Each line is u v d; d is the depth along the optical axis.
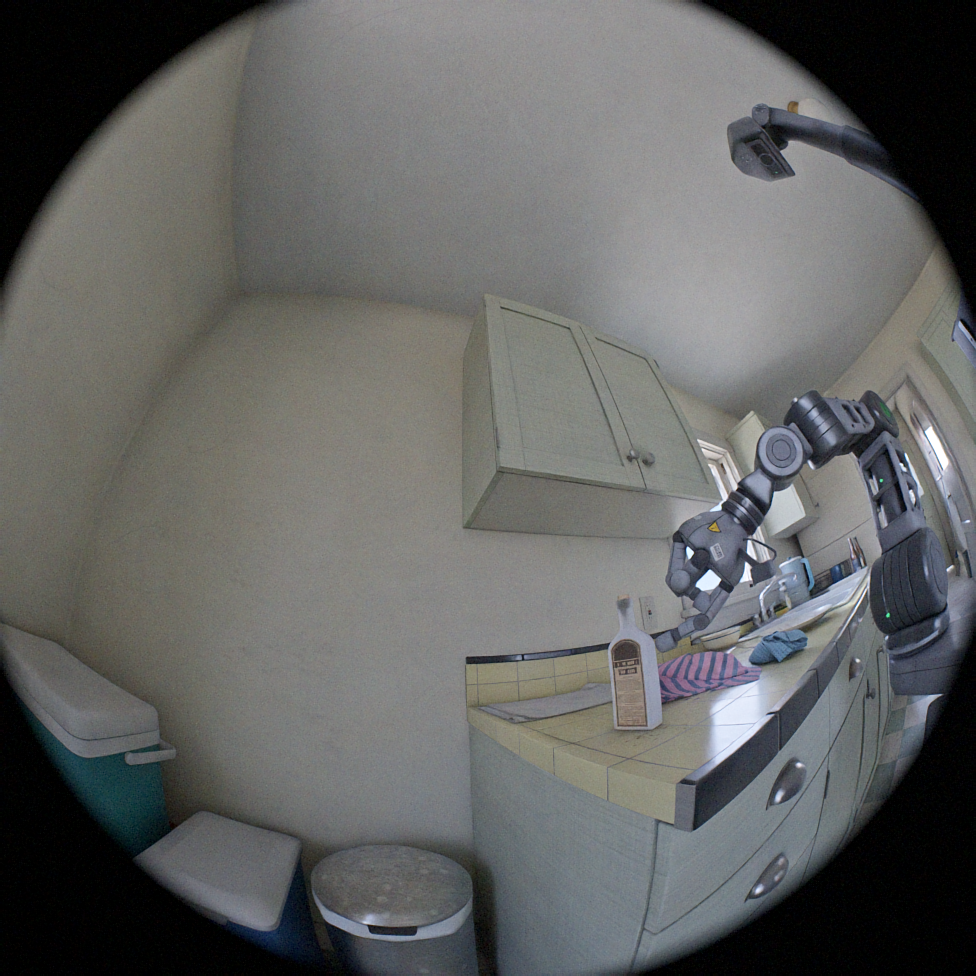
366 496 0.853
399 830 0.393
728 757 0.121
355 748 0.497
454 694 0.639
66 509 0.324
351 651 0.626
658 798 0.126
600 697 0.538
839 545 1.102
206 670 0.457
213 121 0.309
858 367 1.291
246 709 0.452
